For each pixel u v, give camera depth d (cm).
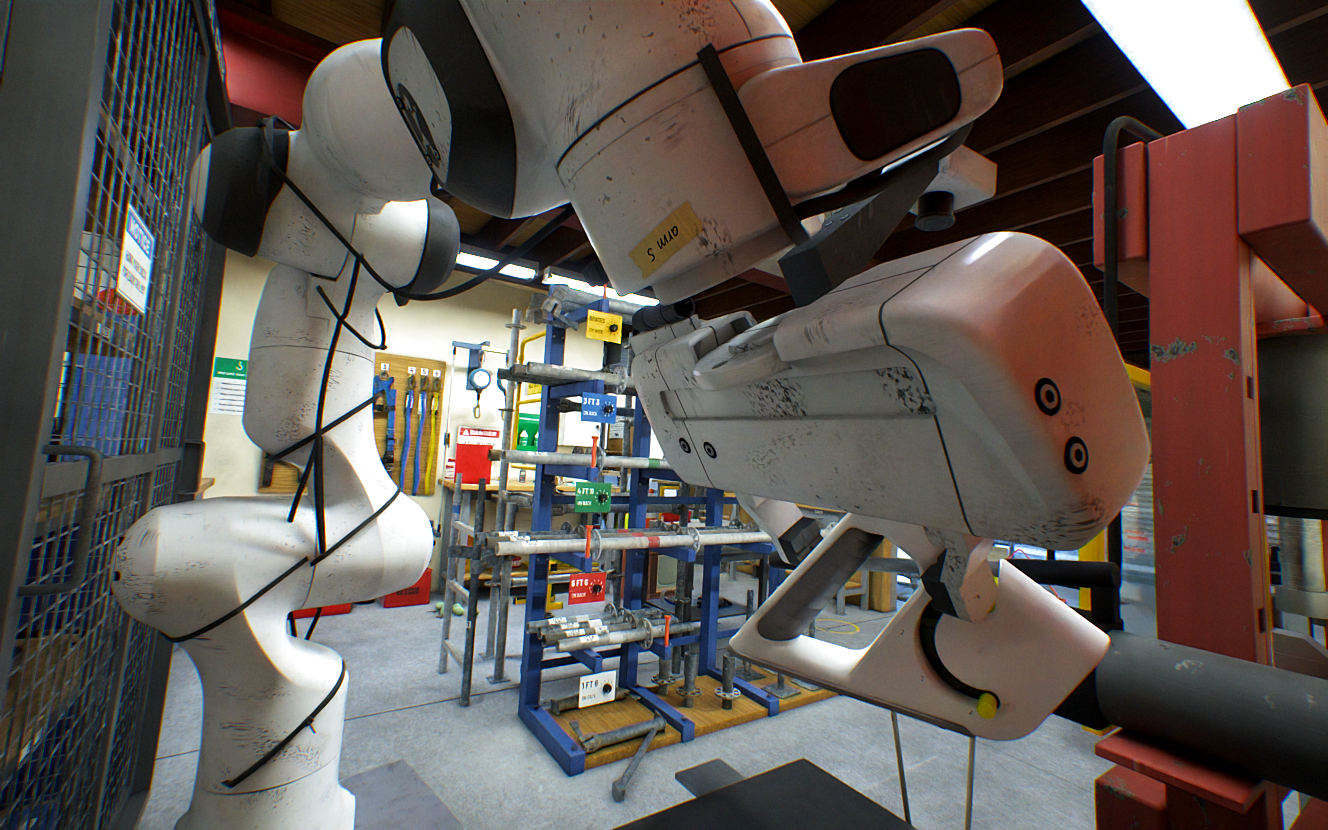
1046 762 235.3
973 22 189.8
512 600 440.6
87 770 109.5
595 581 214.7
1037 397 12.1
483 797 189.7
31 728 108.5
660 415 27.4
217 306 186.1
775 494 22.7
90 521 68.0
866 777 215.1
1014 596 20.0
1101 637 19.1
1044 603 19.7
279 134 47.6
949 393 13.6
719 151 15.3
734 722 250.6
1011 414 12.3
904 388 15.2
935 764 227.8
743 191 15.6
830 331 14.6
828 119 15.3
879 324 13.4
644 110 15.1
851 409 17.2
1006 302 12.6
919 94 14.9
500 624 288.2
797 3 188.6
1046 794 211.8
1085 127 232.6
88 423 82.8
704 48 14.3
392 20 19.4
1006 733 19.6
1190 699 47.1
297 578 51.1
